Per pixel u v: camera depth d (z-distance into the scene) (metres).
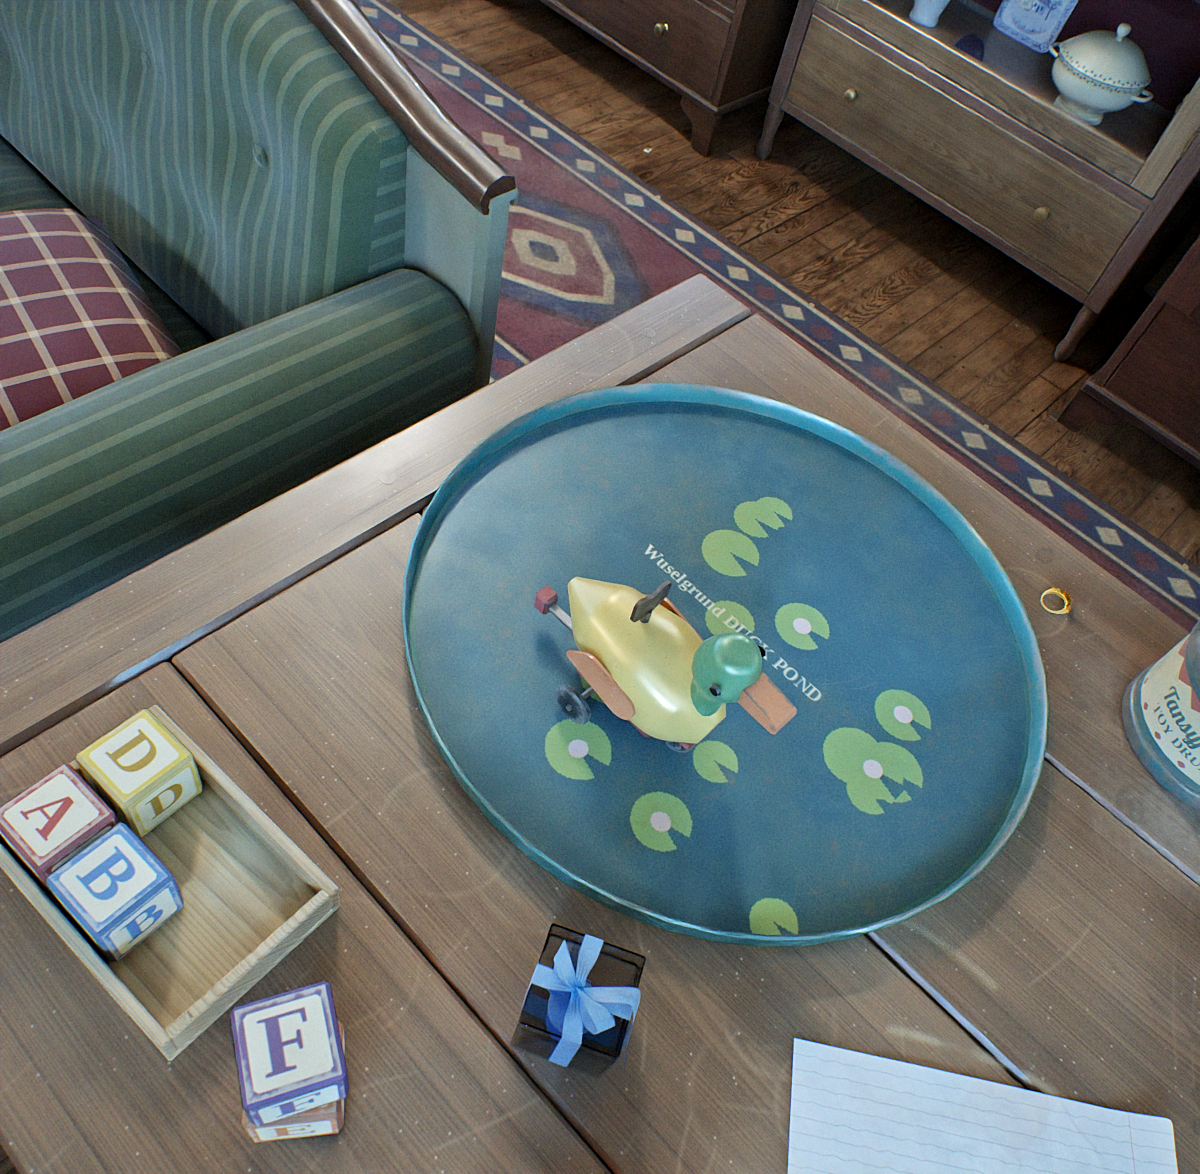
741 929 0.583
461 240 0.978
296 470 0.925
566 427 0.794
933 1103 0.548
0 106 1.343
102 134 1.224
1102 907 0.636
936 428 2.051
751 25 2.297
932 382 2.136
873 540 0.781
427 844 0.584
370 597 0.676
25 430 0.813
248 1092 0.422
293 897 0.548
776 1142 0.524
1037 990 0.597
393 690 0.638
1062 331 2.338
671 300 0.917
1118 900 0.641
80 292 1.045
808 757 0.657
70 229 1.108
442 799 0.602
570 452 0.779
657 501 0.765
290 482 0.929
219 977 0.518
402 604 0.653
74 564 0.805
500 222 0.957
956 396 2.130
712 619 0.709
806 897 0.601
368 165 0.948
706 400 0.836
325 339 0.933
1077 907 0.633
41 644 0.614
